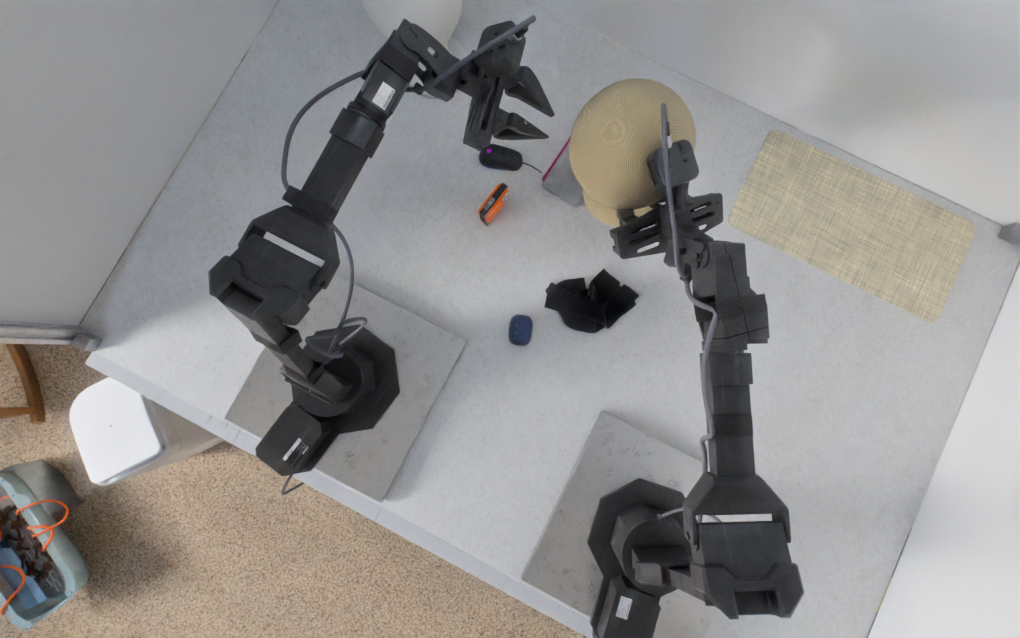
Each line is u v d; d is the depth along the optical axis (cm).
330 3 97.7
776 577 43.9
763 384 89.2
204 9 84.0
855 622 84.7
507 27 48.1
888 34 68.4
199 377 89.4
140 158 86.1
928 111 76.9
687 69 94.1
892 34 68.1
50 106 69.4
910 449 87.9
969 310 90.7
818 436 88.2
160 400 89.2
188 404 89.1
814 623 84.6
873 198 93.0
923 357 89.8
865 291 91.0
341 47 96.6
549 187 92.1
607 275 90.9
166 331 90.3
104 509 168.6
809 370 89.5
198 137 94.5
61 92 69.8
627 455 86.2
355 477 85.7
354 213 92.8
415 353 88.2
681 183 51.5
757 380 89.3
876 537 86.2
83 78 71.6
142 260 91.8
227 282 47.1
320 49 96.6
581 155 58.8
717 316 46.3
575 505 85.2
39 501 151.5
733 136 94.5
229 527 167.9
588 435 88.2
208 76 91.0
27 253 76.0
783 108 91.5
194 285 91.3
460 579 166.1
